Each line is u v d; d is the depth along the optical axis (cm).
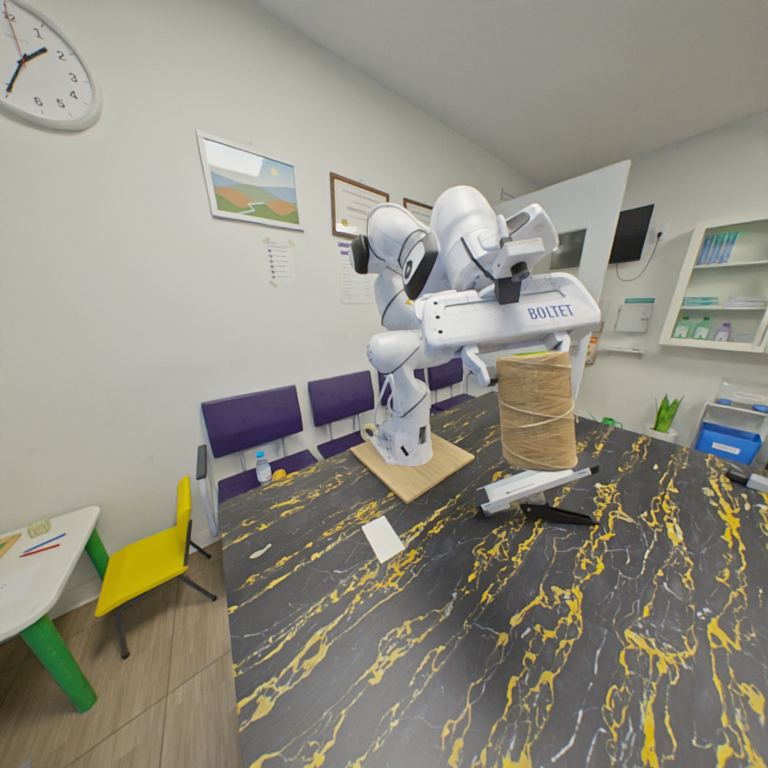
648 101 150.3
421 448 70.8
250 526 53.2
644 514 55.4
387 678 31.5
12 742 74.5
